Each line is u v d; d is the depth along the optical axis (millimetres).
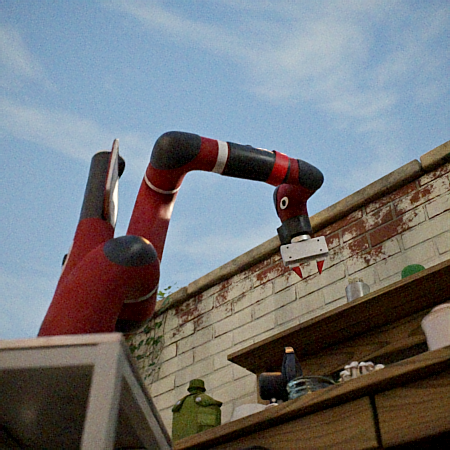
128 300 1244
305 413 1244
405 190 2116
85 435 757
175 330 2690
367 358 1814
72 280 1118
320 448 1176
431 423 1053
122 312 1282
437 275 1620
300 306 2207
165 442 1121
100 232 1233
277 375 1739
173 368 2568
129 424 1075
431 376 1094
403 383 1128
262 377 1735
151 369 2682
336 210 2264
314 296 2181
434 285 1658
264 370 2052
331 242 2254
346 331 1861
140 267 1188
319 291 2178
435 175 2051
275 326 2252
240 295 2488
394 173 2142
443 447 1242
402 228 2041
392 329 1801
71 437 1124
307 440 1207
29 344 852
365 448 1109
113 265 1138
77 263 1168
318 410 1231
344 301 2068
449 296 1702
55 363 830
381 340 1809
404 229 2033
